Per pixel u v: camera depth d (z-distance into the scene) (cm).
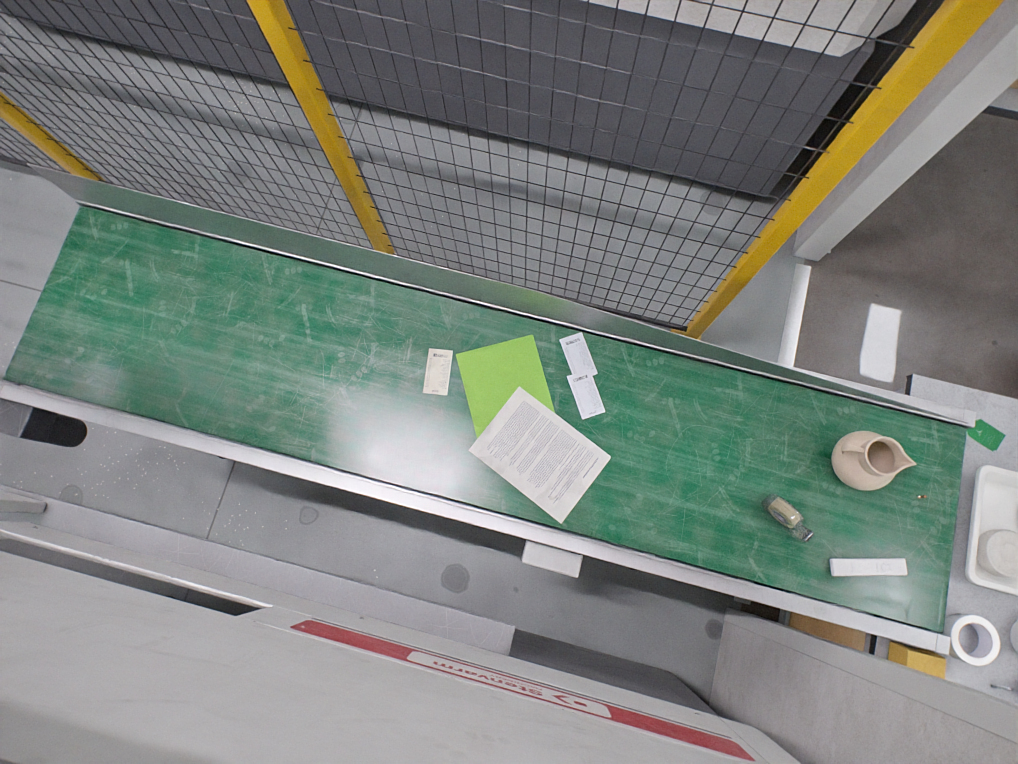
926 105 188.2
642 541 168.5
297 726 76.6
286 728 75.2
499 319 181.5
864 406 175.9
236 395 177.1
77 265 185.3
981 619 166.3
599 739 105.6
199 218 176.5
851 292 273.6
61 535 156.2
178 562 170.9
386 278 183.6
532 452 173.3
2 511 173.9
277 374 178.3
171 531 172.6
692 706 179.0
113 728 63.9
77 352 179.8
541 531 168.6
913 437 174.1
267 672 93.7
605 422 175.2
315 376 178.2
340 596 168.9
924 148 198.1
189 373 178.4
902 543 168.2
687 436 174.3
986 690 167.2
